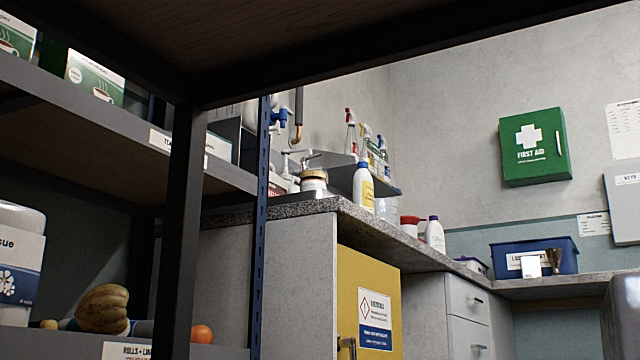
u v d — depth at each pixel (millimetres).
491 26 564
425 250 1898
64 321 1177
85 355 961
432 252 1954
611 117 2962
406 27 610
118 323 1022
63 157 1314
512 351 2783
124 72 646
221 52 684
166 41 662
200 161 714
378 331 1620
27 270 965
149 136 1166
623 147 2894
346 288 1497
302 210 1472
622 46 3041
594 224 2854
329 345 1333
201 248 1593
